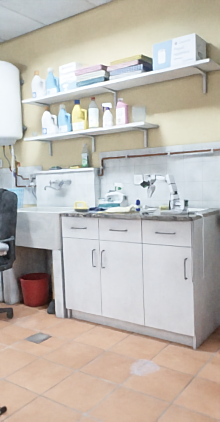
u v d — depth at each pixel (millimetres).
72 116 3343
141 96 3127
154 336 2645
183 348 2458
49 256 3788
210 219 2608
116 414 1792
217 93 2759
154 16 2995
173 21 2906
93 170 3363
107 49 3280
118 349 2477
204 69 2714
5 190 3115
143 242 2570
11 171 4024
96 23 3323
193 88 2861
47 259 3808
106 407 1850
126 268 2672
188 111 2901
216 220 2709
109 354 2411
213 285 2685
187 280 2404
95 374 2168
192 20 2819
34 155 3923
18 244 3308
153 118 3081
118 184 3240
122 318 2733
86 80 3150
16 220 3061
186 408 1822
